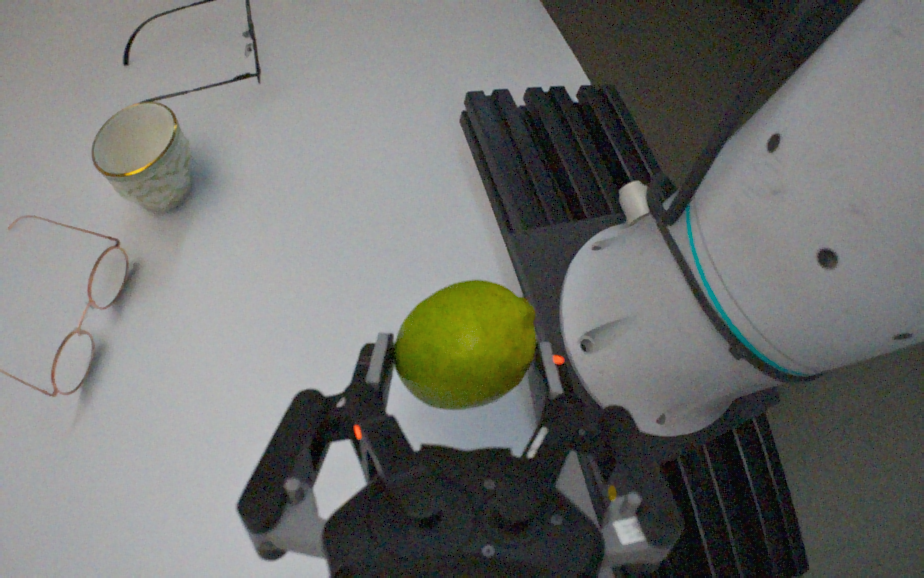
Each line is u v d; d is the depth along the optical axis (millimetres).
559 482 305
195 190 333
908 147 87
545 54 455
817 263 129
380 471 132
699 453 295
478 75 425
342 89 391
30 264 286
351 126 378
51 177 313
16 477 233
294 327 311
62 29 371
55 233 299
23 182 306
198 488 262
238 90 374
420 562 87
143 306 295
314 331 313
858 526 1085
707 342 195
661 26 1728
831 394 1229
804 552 273
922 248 94
